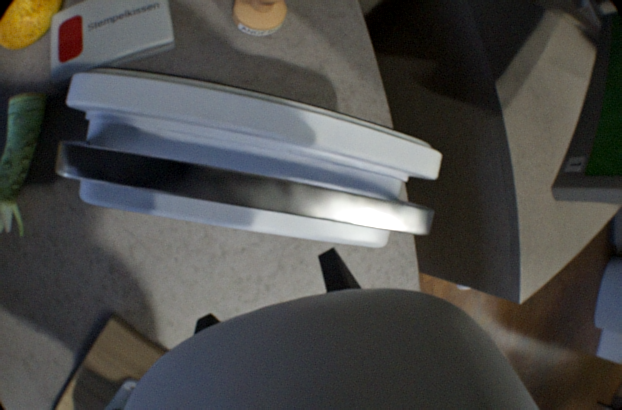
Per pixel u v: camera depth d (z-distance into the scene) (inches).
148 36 7.12
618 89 7.52
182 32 8.08
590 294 90.36
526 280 15.25
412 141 5.03
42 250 6.94
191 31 8.17
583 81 18.66
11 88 6.08
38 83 6.51
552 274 16.52
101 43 6.63
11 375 6.18
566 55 17.46
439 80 17.40
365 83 10.19
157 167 3.53
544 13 16.46
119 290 7.89
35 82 6.46
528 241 15.05
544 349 77.23
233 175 3.85
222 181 3.82
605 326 92.08
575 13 16.28
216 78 8.57
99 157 3.25
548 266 16.20
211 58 8.46
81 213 7.42
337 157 5.43
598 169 6.56
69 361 7.20
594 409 139.26
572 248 17.59
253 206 4.00
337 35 9.77
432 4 15.40
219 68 8.57
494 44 13.74
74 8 6.09
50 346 6.96
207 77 8.48
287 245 9.56
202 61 8.38
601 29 11.43
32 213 6.78
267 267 9.38
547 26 16.45
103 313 7.70
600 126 7.46
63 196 7.18
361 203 4.46
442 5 14.74
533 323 72.00
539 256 15.65
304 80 9.48
